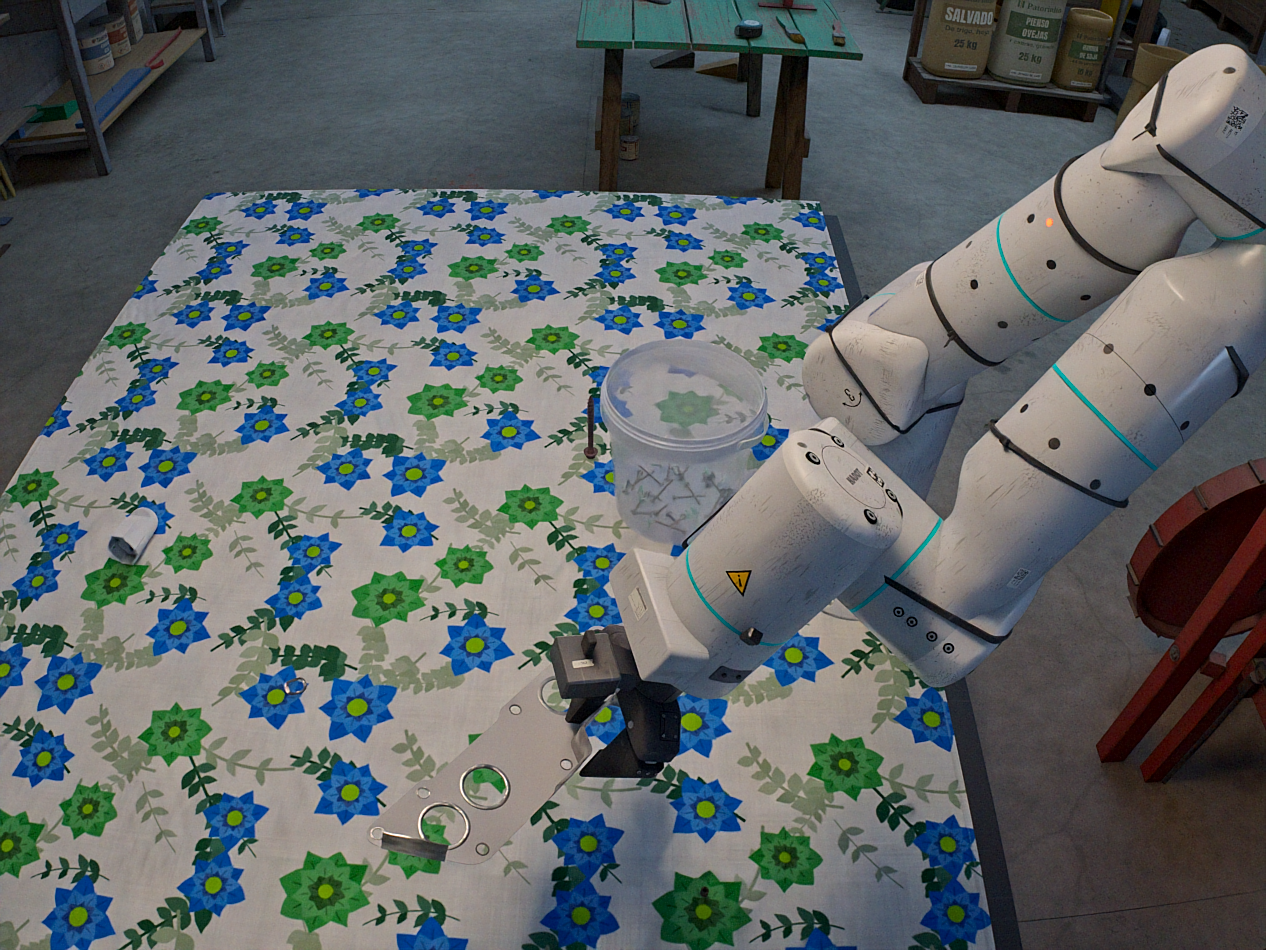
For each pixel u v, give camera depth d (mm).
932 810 948
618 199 1851
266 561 1165
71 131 3399
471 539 1203
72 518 1205
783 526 585
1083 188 618
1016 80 4039
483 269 1654
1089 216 617
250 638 1080
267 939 828
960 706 1044
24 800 906
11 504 1219
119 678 1028
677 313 1571
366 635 1091
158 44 4131
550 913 865
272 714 1008
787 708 1037
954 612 649
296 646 1075
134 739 973
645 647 636
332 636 1088
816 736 1012
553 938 847
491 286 1616
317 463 1294
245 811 923
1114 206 597
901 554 659
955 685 1065
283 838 905
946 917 864
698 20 2570
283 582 1142
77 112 3545
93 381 1417
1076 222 627
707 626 631
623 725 1018
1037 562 626
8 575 1128
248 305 1568
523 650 1084
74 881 848
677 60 4272
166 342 1491
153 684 1026
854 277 1678
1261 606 1858
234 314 1549
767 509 593
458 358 1469
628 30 2483
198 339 1497
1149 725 1665
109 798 919
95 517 1208
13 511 1209
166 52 4033
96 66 3848
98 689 1016
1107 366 576
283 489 1256
